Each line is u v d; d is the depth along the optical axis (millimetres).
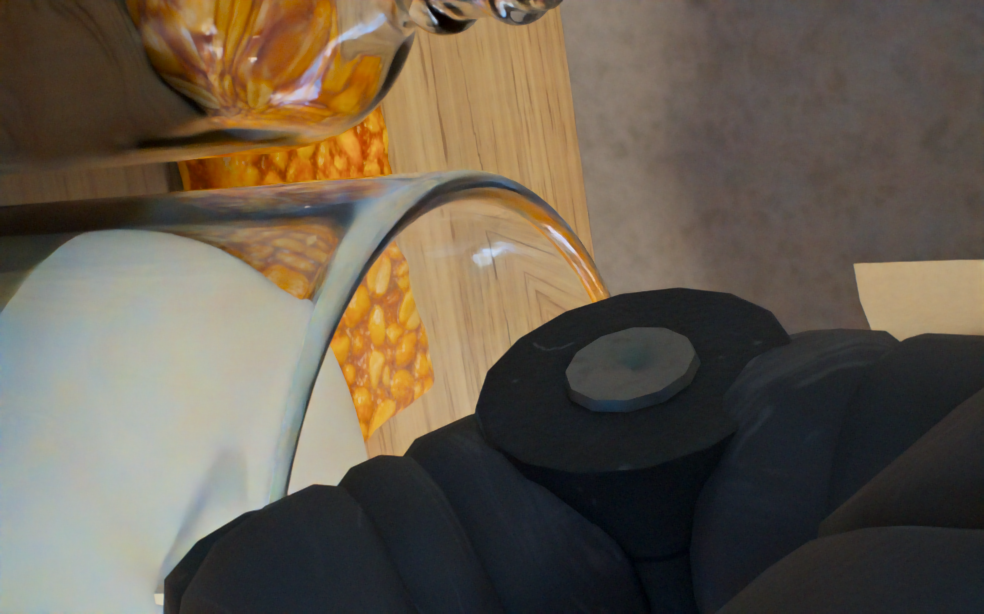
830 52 391
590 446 76
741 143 405
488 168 366
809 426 73
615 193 422
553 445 76
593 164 422
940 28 380
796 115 398
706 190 412
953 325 301
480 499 76
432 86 346
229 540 79
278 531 77
